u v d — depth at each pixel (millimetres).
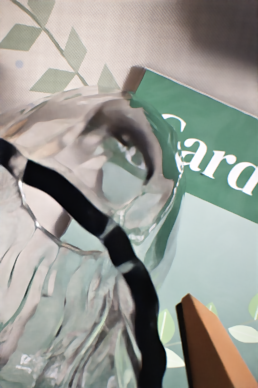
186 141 333
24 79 337
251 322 380
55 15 319
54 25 322
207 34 311
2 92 343
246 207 346
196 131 330
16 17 323
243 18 305
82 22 319
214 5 304
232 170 337
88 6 315
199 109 324
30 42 328
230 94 324
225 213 349
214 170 338
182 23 311
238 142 329
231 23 307
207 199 347
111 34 319
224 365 92
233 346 106
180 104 324
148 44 319
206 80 323
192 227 357
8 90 342
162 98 324
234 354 102
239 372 95
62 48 327
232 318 381
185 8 308
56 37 324
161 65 321
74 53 327
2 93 343
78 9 316
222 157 334
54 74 333
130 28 317
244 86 321
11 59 334
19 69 335
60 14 319
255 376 399
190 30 311
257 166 334
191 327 106
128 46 321
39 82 337
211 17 307
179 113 327
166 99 324
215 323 110
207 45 314
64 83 335
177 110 326
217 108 322
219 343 100
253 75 318
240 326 383
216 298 376
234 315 380
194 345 101
